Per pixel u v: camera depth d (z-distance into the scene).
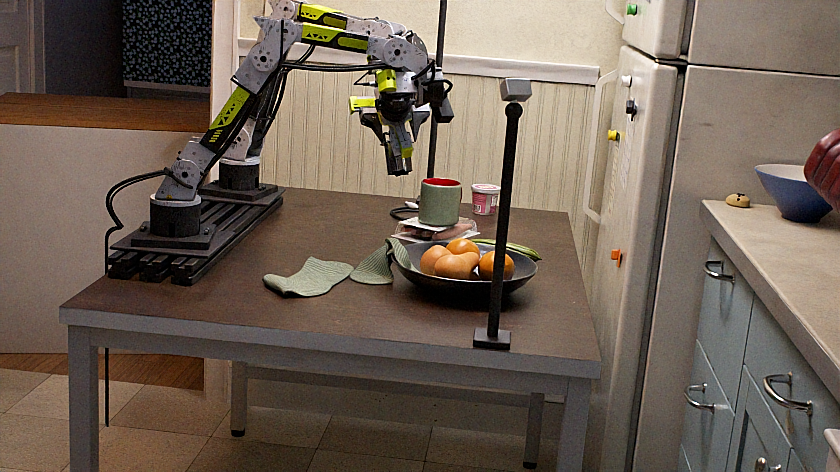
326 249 2.132
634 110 2.146
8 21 3.687
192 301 1.739
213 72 2.845
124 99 3.750
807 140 1.979
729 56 1.957
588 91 2.762
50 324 3.332
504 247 1.603
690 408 2.061
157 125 3.250
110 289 1.770
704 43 1.956
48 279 3.293
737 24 1.942
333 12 2.198
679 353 2.108
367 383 2.787
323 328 1.654
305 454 2.790
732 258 1.684
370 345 1.628
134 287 1.790
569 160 2.812
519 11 2.731
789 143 1.984
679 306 2.085
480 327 1.716
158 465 2.668
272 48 1.846
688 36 1.968
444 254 1.906
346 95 2.835
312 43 1.852
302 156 2.890
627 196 2.171
